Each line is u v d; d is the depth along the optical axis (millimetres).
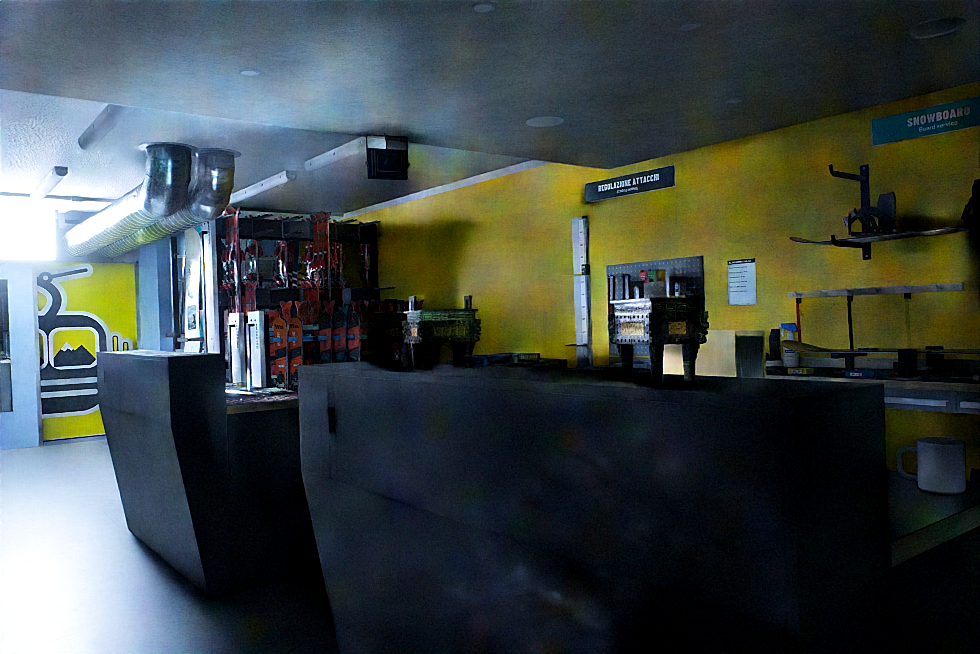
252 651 2902
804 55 3418
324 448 2148
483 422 1553
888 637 1160
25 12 2686
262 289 7622
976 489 1468
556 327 6473
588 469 1318
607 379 1405
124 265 9236
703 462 1127
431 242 7949
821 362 4594
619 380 1374
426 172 7063
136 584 3712
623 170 5822
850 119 4424
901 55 3456
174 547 3834
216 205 6037
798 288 4716
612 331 1411
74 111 4738
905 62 3557
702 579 1135
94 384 9020
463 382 1604
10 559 4186
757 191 4920
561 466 1372
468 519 1606
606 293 6003
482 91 3810
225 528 3534
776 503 1034
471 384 1582
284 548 3705
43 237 8323
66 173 6300
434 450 1701
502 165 6856
